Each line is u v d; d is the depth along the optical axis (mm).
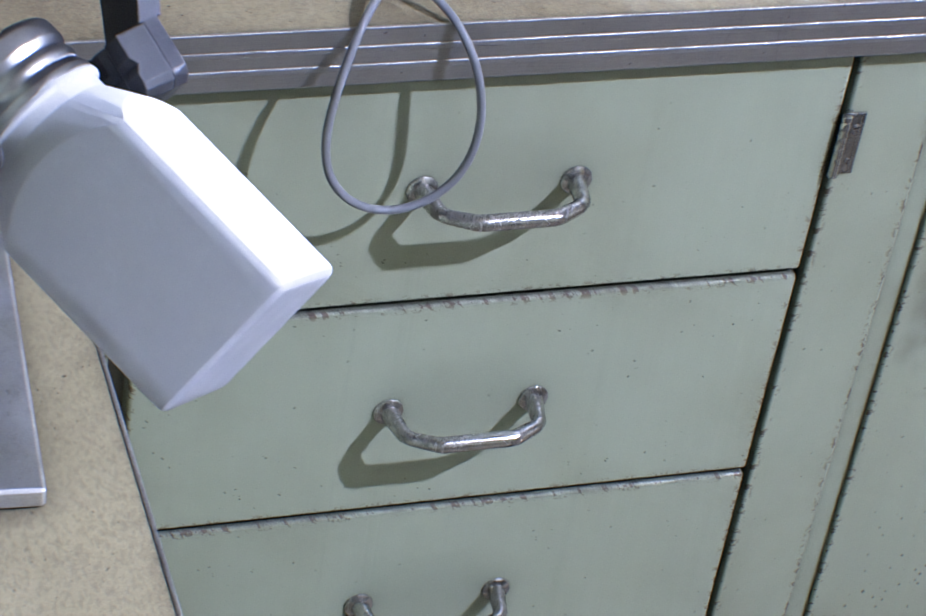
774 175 1606
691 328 1668
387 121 1494
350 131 1491
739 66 1544
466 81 1492
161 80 659
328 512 1685
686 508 1774
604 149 1554
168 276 624
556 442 1698
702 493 1770
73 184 627
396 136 1502
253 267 619
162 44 662
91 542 1090
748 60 1526
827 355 1720
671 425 1719
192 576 1678
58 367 1175
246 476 1637
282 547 1685
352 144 1497
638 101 1538
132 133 623
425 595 1753
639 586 1811
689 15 1493
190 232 622
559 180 1559
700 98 1551
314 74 1443
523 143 1533
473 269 1583
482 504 1714
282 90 1459
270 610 1719
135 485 1120
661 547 1792
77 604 1060
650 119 1550
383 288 1572
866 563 1870
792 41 1526
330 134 1444
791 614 1888
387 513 1694
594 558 1779
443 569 1742
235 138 1470
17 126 633
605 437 1708
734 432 1741
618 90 1529
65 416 1150
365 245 1547
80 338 1193
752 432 1746
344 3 1451
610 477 1733
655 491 1755
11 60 635
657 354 1674
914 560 1884
